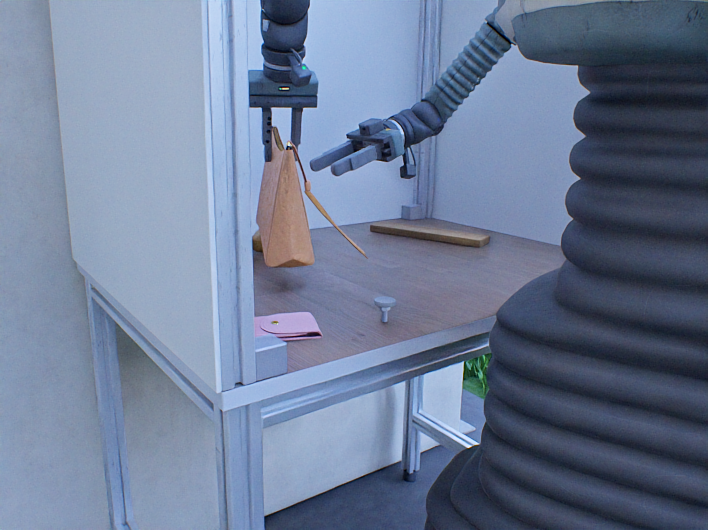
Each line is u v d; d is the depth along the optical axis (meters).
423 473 1.842
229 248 0.589
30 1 1.063
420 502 1.704
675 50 0.409
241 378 0.633
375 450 1.813
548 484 0.632
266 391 0.650
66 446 1.268
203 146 0.557
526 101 1.335
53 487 1.269
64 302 1.206
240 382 0.639
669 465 0.570
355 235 1.388
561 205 1.298
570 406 0.605
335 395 0.724
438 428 1.657
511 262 1.164
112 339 1.166
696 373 0.533
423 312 0.869
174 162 0.624
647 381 0.561
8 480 1.212
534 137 1.331
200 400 0.703
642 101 0.503
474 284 1.013
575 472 0.626
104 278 0.946
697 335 0.513
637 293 0.537
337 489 1.758
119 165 0.794
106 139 0.830
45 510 1.269
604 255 0.545
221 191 0.571
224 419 0.649
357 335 0.778
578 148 0.571
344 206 1.498
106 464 1.223
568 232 0.601
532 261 1.174
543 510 0.645
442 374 1.917
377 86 1.482
